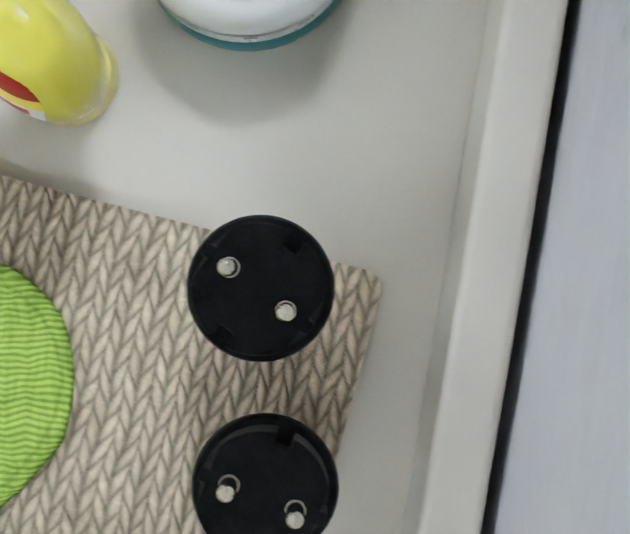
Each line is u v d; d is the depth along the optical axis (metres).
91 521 0.512
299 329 0.433
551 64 0.454
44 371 0.508
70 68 0.423
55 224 0.512
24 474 0.508
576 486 0.343
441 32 0.516
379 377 0.516
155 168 0.516
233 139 0.516
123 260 0.512
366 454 0.516
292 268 0.433
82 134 0.516
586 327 0.363
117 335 0.512
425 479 0.457
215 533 0.433
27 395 0.508
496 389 0.454
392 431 0.516
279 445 0.445
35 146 0.516
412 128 0.516
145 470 0.512
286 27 0.479
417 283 0.516
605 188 0.368
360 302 0.512
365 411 0.516
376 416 0.516
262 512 0.433
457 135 0.516
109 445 0.512
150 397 0.512
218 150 0.516
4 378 0.508
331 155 0.516
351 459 0.516
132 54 0.516
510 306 0.454
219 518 0.433
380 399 0.516
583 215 0.394
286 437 0.452
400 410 0.516
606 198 0.365
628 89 0.359
